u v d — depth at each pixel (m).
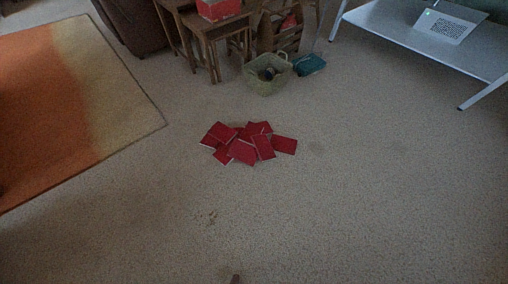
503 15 1.671
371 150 1.147
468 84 1.512
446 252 0.842
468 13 1.393
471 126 1.262
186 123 1.258
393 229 0.895
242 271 0.797
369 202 0.967
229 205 0.953
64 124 1.235
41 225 0.893
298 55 1.730
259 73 1.534
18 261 0.811
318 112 1.324
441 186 1.019
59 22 2.045
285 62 1.408
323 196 0.983
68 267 0.800
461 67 1.260
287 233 0.881
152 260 0.817
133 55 1.709
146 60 1.666
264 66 1.528
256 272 0.795
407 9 1.785
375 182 1.029
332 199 0.974
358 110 1.338
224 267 0.804
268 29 1.392
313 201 0.968
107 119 1.263
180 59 1.679
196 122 1.263
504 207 0.958
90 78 1.508
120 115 1.284
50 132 1.197
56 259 0.816
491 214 0.938
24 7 2.274
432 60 1.701
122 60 1.662
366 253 0.838
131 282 0.773
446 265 0.814
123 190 0.993
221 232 0.882
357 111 1.332
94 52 1.720
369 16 1.692
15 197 0.960
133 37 1.469
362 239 0.870
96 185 1.007
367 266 0.810
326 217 0.923
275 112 1.321
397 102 1.388
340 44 1.845
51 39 1.843
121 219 0.911
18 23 2.041
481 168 1.083
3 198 0.957
